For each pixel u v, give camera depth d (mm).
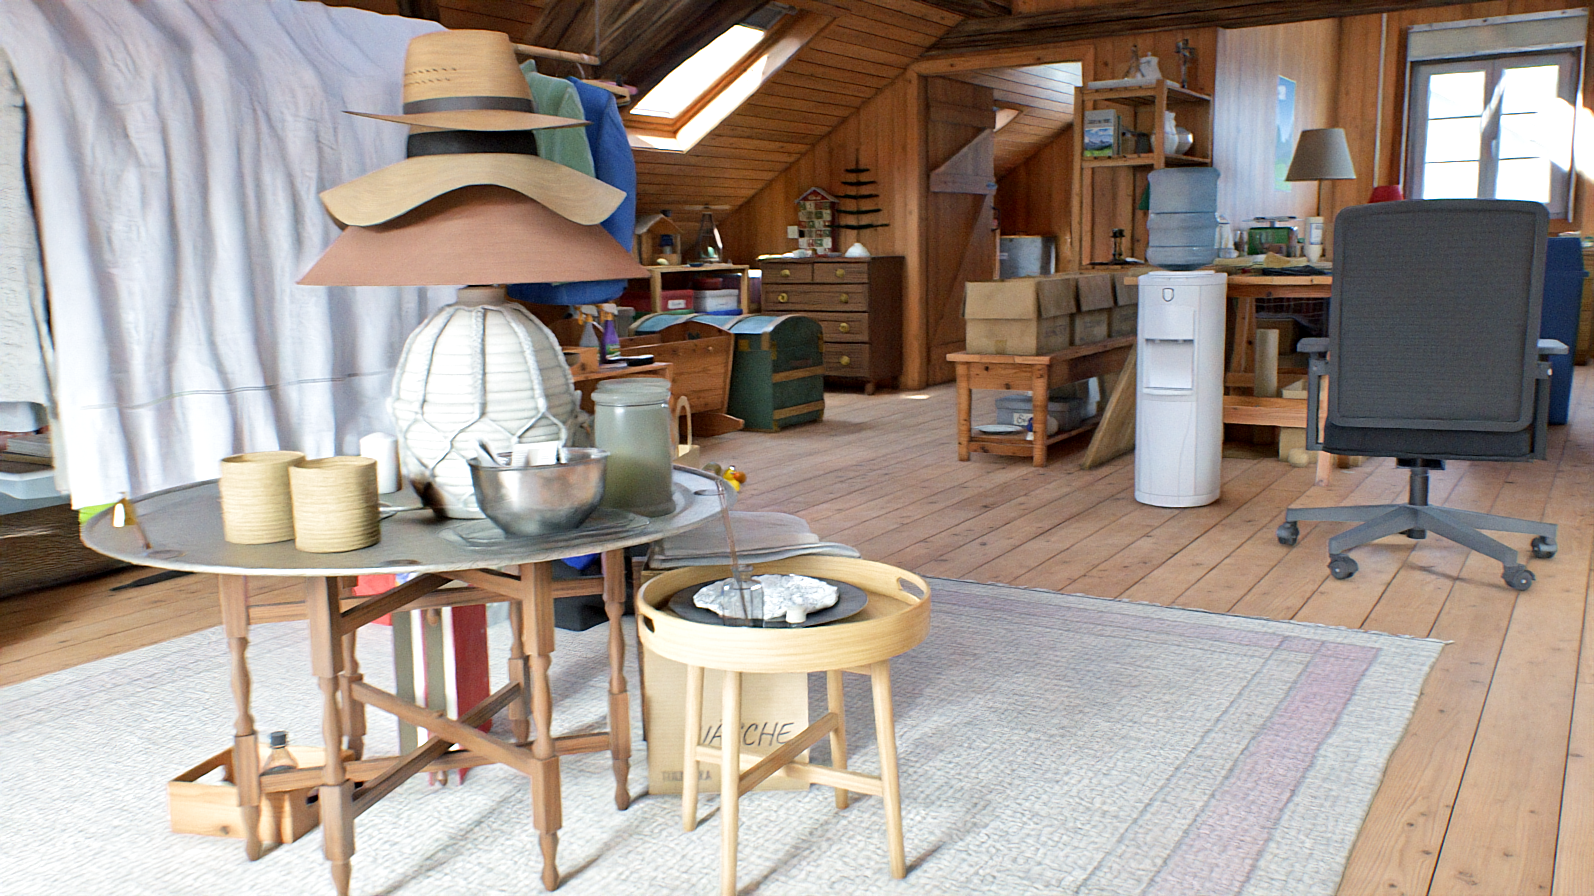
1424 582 3560
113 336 3024
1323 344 3711
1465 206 3322
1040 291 5356
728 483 2136
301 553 1765
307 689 2845
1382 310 3476
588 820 2169
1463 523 3638
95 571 3876
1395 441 3570
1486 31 9366
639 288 9107
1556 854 2021
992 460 5612
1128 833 2087
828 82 7642
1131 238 7393
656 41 4996
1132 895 1893
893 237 8243
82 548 3797
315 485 1747
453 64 1868
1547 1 9232
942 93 8334
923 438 6269
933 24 7634
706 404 6247
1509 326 3377
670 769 2255
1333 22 9712
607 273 1857
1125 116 7411
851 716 2614
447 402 1897
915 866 1989
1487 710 2617
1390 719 2557
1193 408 4508
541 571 1860
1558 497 4639
